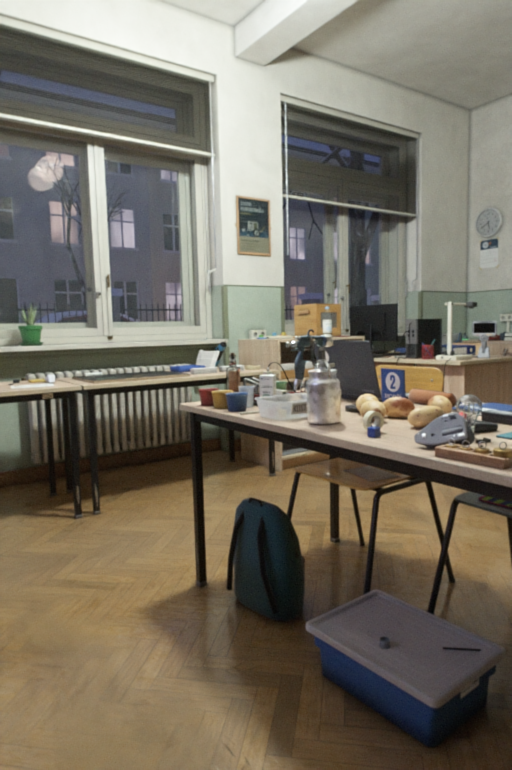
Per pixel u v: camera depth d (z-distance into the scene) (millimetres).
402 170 5640
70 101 3597
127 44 3705
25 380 3536
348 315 5351
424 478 1190
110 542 2587
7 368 3551
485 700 1417
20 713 1435
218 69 4115
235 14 3995
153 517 2920
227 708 1435
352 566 2266
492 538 2525
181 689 1516
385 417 1645
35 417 3543
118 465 4019
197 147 4281
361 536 2454
